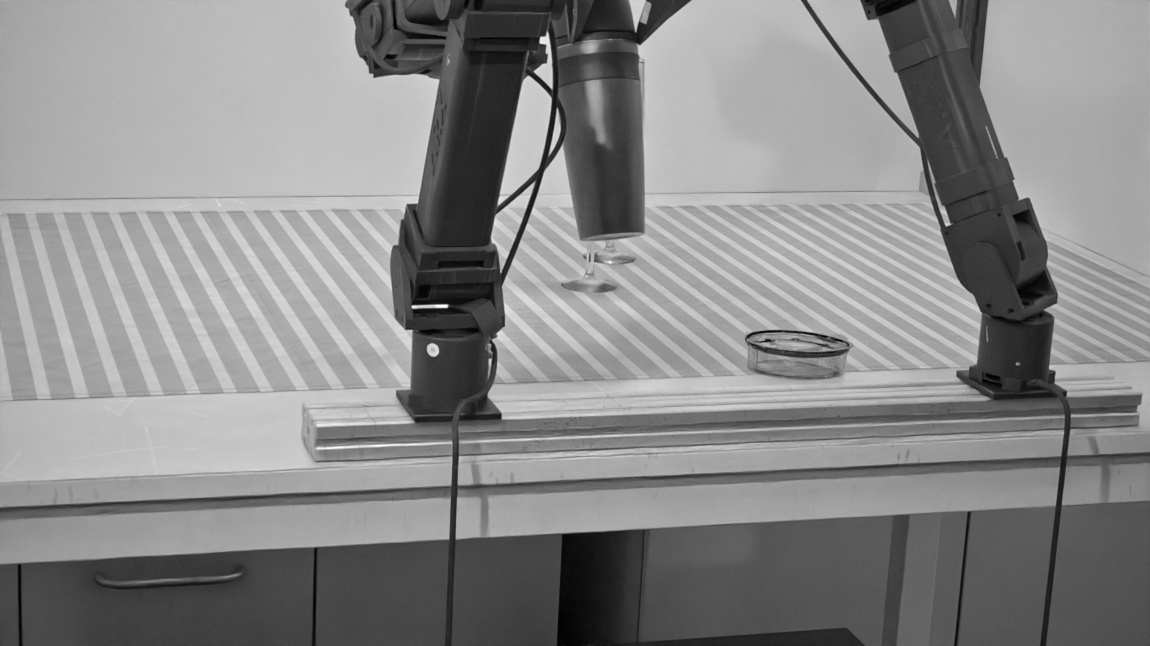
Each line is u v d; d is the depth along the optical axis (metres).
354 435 1.713
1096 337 2.202
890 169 2.874
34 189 2.568
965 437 1.860
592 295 2.262
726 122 2.792
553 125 1.767
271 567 3.059
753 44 2.775
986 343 1.880
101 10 2.537
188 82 2.587
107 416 1.796
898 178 2.880
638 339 2.106
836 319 2.218
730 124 2.794
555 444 1.763
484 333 1.727
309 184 2.659
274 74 2.613
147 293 2.178
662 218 2.642
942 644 3.322
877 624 3.281
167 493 1.669
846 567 3.241
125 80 2.565
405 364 1.983
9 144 2.547
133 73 2.566
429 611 3.143
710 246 2.509
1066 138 2.641
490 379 1.743
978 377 1.893
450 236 1.699
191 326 2.069
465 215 1.688
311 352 2.005
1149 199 2.469
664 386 1.960
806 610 3.241
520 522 1.770
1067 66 2.634
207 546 1.700
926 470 1.864
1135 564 3.382
